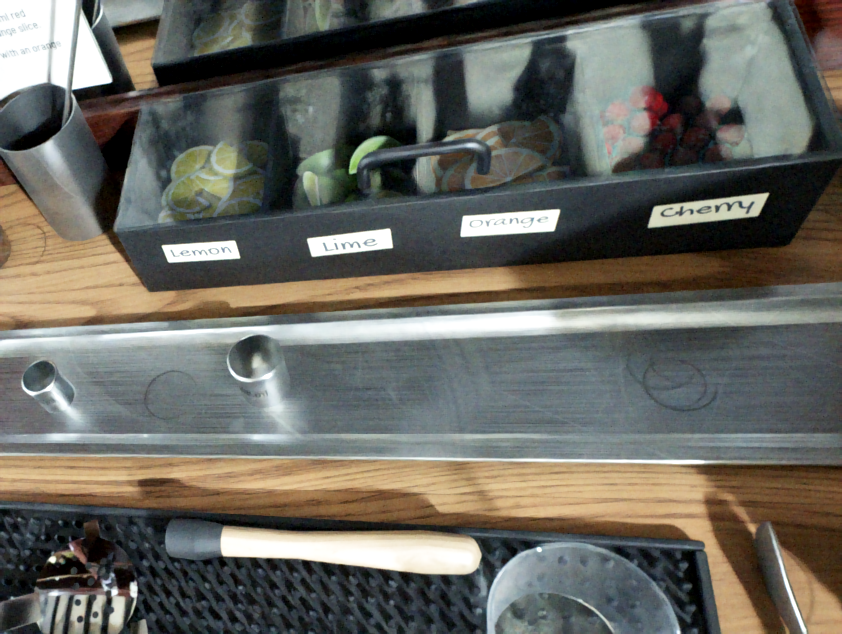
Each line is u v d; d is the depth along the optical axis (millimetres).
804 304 460
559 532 443
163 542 523
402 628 452
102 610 498
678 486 443
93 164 657
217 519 518
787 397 443
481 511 473
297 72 624
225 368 584
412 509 488
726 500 431
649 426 460
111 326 630
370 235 542
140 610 512
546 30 556
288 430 540
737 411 448
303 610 476
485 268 558
